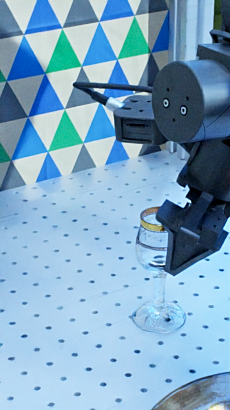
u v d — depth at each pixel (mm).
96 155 1240
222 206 833
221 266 1024
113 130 1239
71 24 1148
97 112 1215
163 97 755
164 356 882
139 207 1146
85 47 1170
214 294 975
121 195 1174
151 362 874
